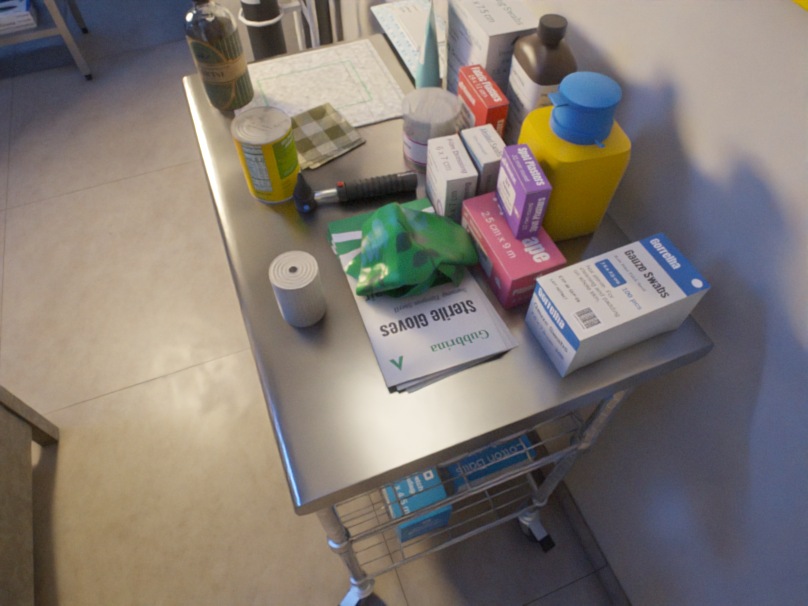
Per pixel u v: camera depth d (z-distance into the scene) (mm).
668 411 829
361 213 740
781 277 569
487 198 671
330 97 881
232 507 1362
